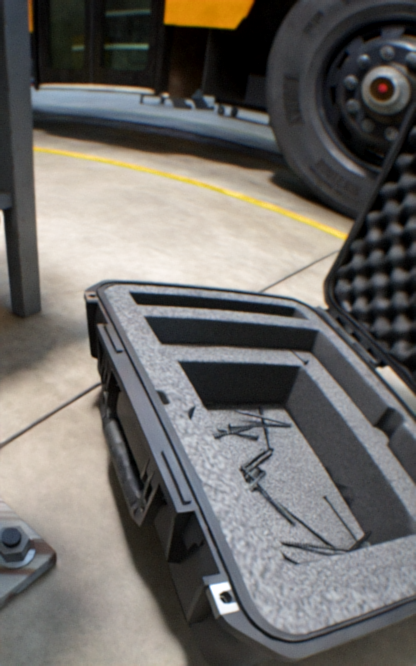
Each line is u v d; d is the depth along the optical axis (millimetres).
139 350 395
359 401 455
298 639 228
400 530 377
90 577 422
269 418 515
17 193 531
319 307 547
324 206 1380
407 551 331
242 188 1407
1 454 517
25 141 479
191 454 316
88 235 966
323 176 1246
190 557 324
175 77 1383
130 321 430
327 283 531
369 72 846
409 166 361
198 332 475
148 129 2548
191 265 870
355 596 254
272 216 1184
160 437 322
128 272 832
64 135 2158
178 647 378
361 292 482
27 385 597
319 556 403
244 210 1196
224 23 1007
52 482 492
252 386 517
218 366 479
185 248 934
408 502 371
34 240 610
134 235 975
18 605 402
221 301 511
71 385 597
